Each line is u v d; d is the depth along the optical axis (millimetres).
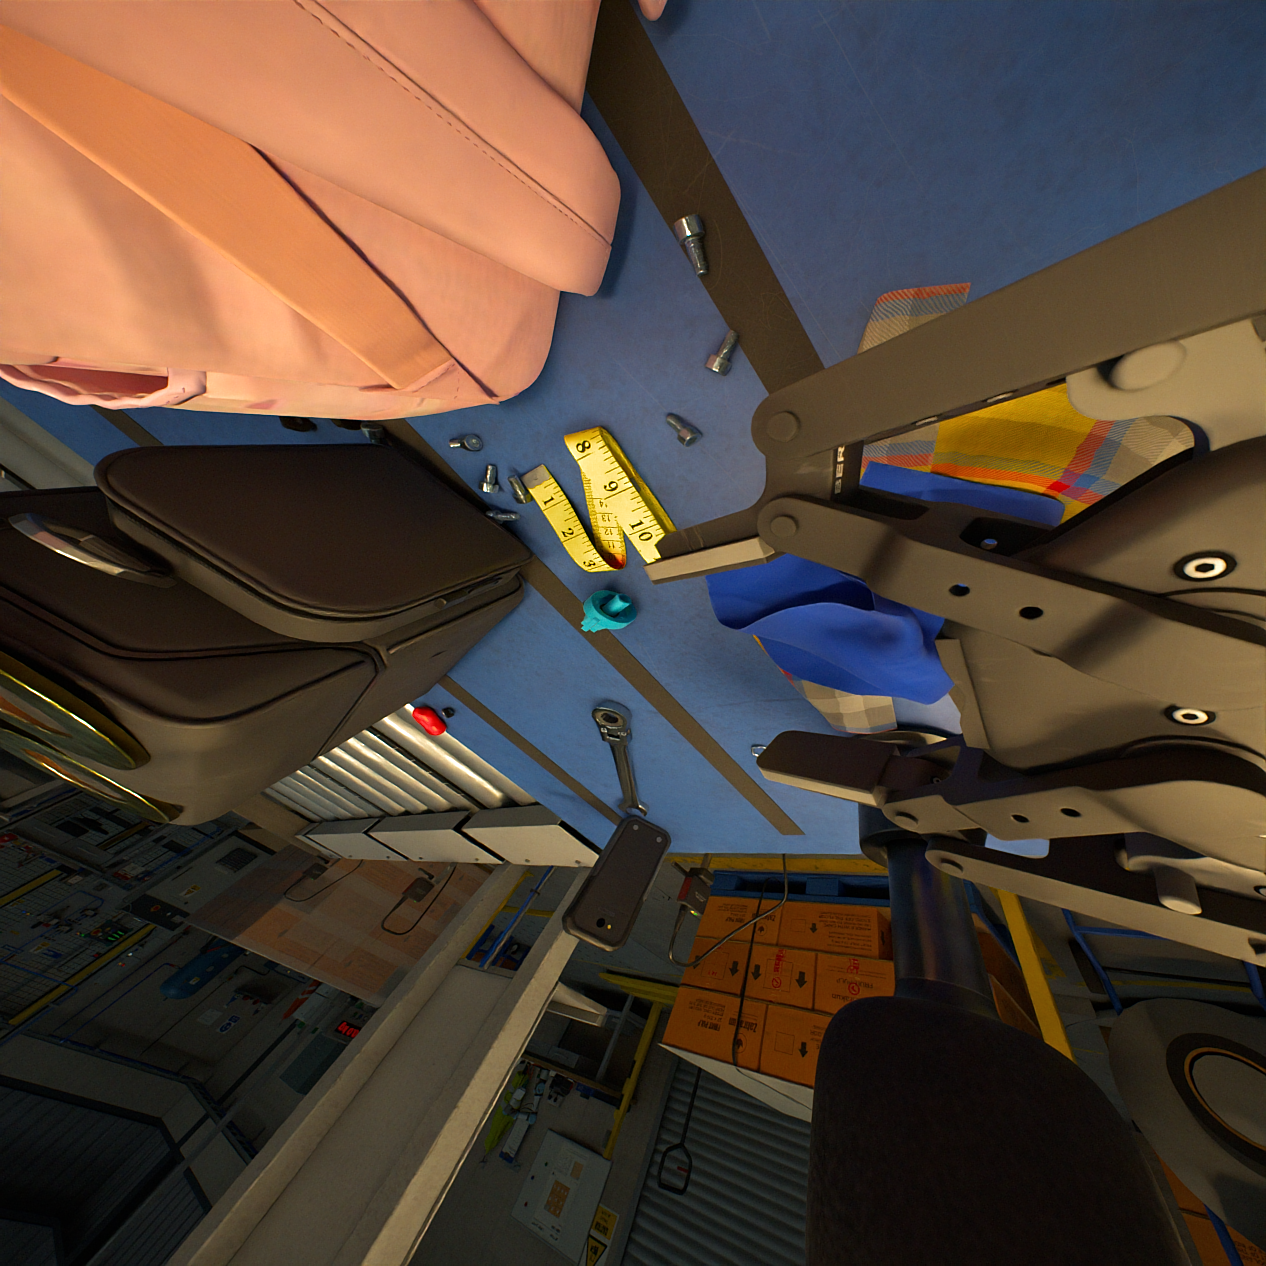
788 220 143
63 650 129
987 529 75
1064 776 68
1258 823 51
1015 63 113
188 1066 7441
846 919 1647
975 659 68
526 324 163
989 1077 119
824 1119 129
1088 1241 94
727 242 151
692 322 168
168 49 60
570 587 274
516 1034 608
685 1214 3488
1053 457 149
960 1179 103
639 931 3215
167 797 196
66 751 174
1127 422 146
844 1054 138
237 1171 5594
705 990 1632
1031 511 161
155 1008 7429
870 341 151
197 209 78
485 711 402
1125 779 59
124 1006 7215
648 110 136
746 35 122
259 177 81
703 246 153
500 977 737
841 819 355
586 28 118
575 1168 4085
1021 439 154
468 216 106
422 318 128
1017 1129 110
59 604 134
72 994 4047
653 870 417
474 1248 3888
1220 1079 1138
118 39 57
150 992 7457
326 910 2194
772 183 139
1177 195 119
